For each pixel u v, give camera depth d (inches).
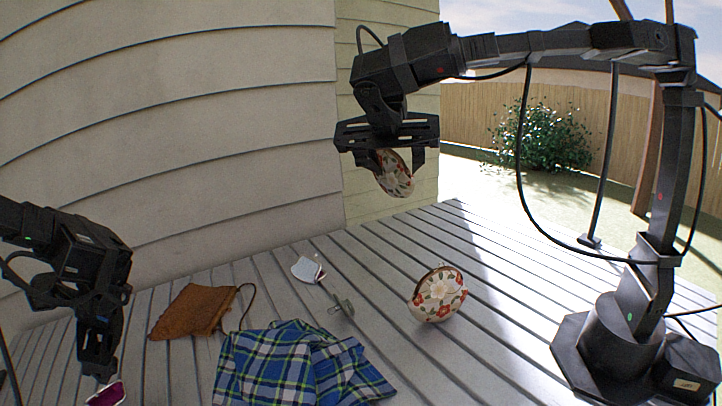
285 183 27.31
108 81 13.48
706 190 122.49
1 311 8.92
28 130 9.12
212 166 22.50
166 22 14.59
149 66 15.47
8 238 3.05
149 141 17.92
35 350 9.73
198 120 20.15
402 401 12.76
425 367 14.72
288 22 21.02
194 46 17.29
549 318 17.71
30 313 12.02
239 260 25.11
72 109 11.93
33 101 8.68
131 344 13.95
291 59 22.92
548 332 16.42
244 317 18.68
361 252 26.49
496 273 22.91
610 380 11.88
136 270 20.23
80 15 8.80
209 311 17.63
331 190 30.56
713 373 8.30
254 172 25.11
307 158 27.92
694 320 14.62
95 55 11.54
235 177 24.13
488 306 19.54
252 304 19.37
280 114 24.53
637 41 6.23
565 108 199.70
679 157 8.16
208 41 17.87
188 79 18.08
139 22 13.03
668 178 9.14
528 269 23.25
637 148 160.71
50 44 7.79
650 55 6.78
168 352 14.49
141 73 15.24
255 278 22.46
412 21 59.91
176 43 16.20
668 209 9.27
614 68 19.30
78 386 9.47
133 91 15.33
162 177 19.84
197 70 18.28
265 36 20.69
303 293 20.81
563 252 25.67
